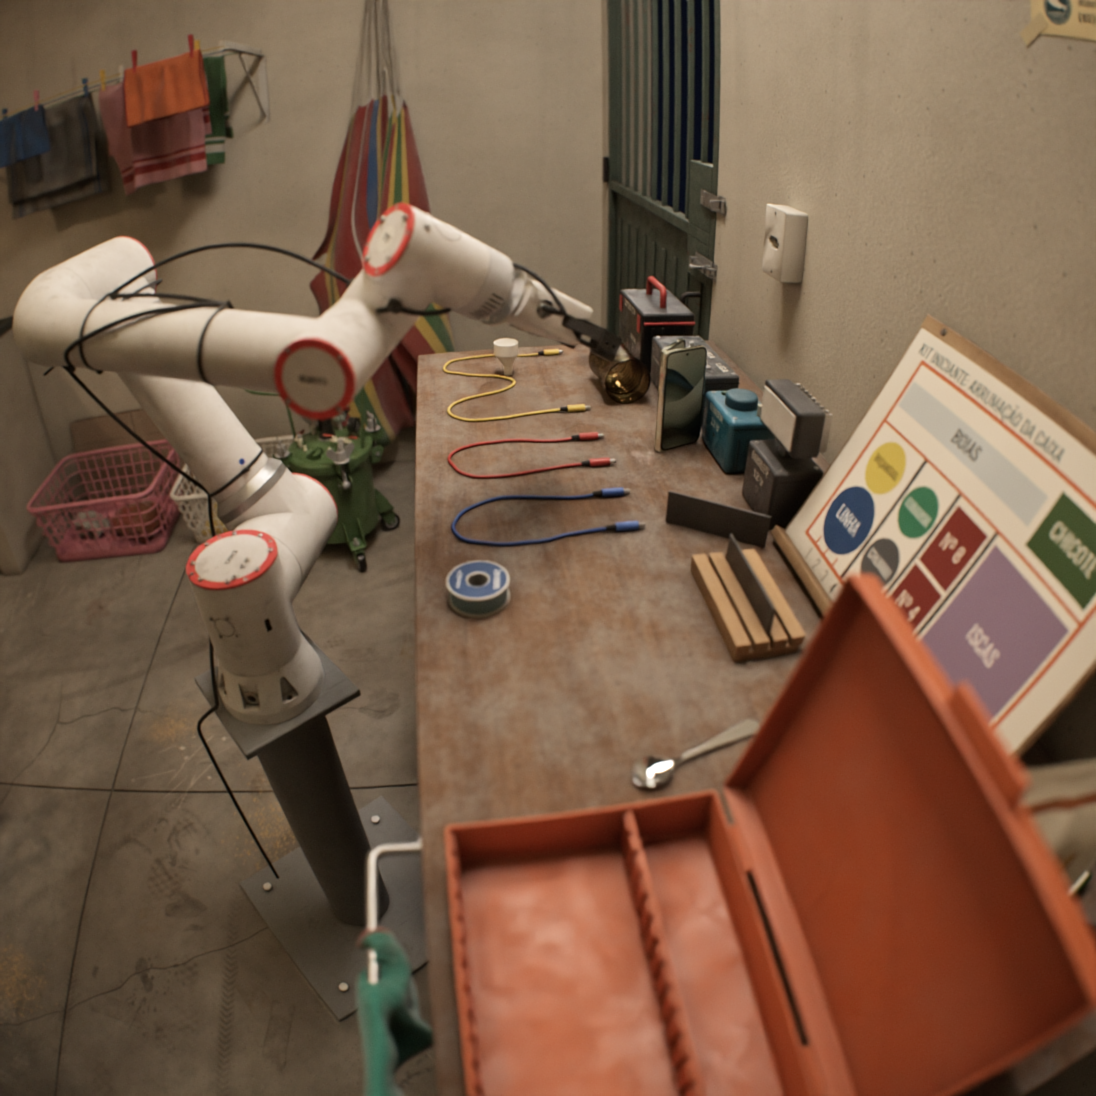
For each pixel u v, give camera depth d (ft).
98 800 4.820
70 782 4.932
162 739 5.405
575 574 2.674
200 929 4.019
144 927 3.963
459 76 6.527
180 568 7.367
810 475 2.738
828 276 3.149
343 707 5.776
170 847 4.547
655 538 2.849
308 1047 3.404
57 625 6.557
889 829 1.143
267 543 2.741
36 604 6.838
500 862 1.699
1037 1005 0.680
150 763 5.185
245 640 2.672
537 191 7.398
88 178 6.050
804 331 3.503
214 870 4.428
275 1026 3.499
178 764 5.201
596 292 8.171
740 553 2.464
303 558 2.940
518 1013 1.357
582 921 1.553
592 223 7.680
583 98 6.812
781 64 3.063
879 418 2.444
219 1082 3.110
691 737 2.031
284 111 6.464
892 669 1.227
